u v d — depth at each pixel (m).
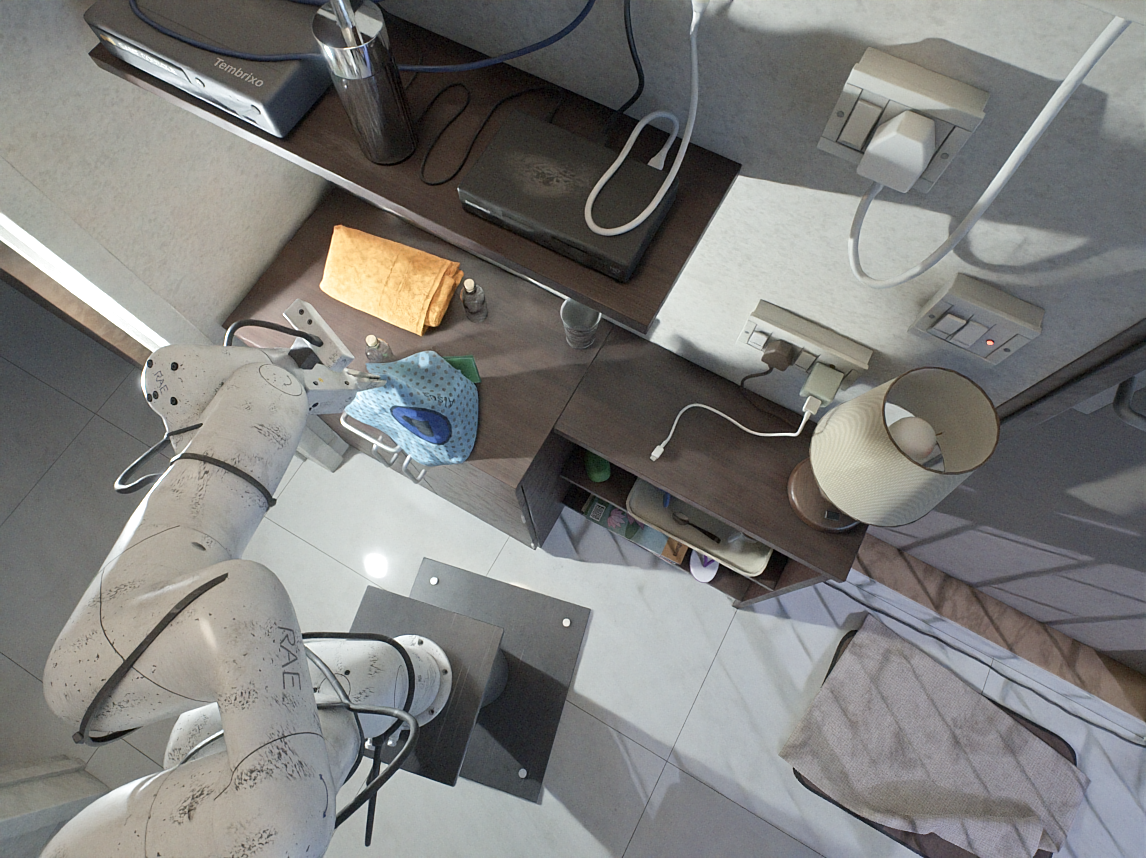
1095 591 1.320
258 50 0.690
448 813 1.546
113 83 0.826
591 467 1.402
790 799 1.549
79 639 0.401
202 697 0.404
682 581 1.716
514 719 1.599
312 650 0.691
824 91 0.585
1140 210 0.534
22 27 0.713
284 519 1.779
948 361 0.804
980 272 0.667
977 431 0.776
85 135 0.825
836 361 0.868
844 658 1.634
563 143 0.670
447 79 0.746
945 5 0.479
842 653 1.644
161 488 0.514
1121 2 0.330
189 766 0.406
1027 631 1.582
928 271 0.700
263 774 0.376
